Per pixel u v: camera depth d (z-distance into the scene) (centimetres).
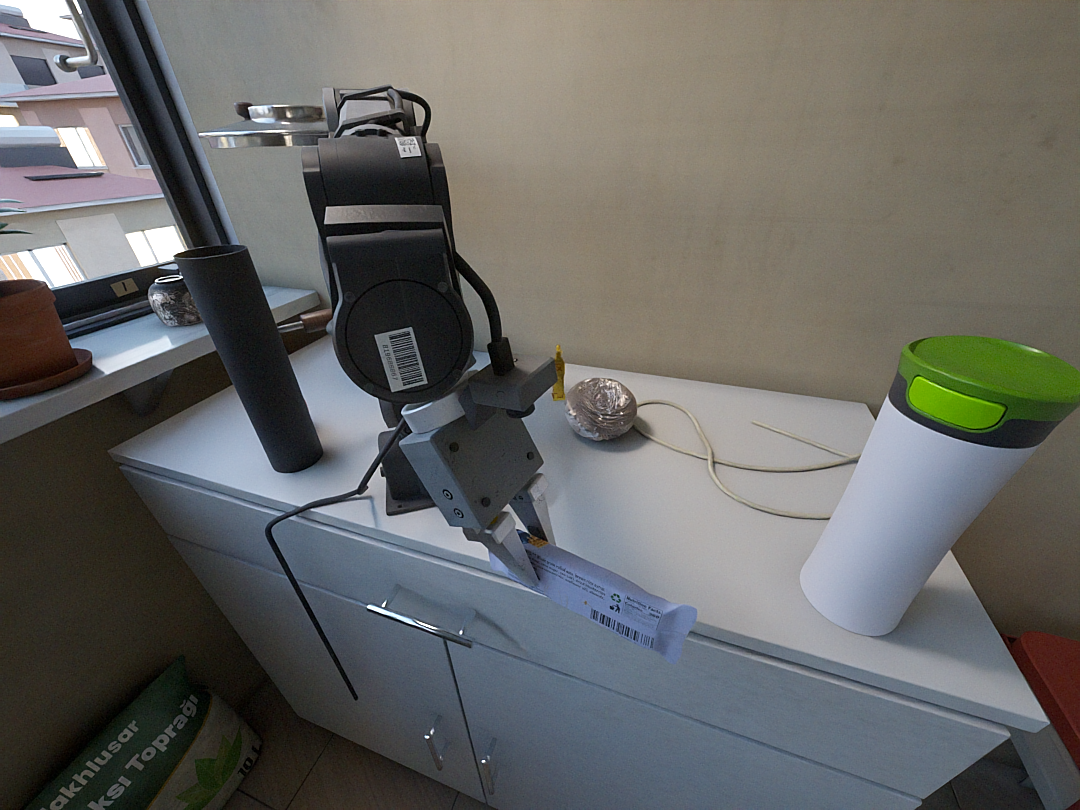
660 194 57.8
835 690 33.6
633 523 44.5
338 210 17.7
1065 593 68.3
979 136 45.3
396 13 56.9
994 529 66.6
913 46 43.5
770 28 46.2
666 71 50.9
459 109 60.5
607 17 50.1
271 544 47.9
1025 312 51.6
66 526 67.8
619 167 57.7
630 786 56.2
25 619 64.9
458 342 18.8
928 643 33.6
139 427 75.2
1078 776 58.0
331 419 62.4
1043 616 71.6
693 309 64.2
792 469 50.5
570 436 57.7
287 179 75.5
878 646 33.4
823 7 44.1
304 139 46.5
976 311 53.1
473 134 61.6
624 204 59.9
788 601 36.8
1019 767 91.7
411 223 17.8
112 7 67.8
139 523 77.6
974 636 33.9
